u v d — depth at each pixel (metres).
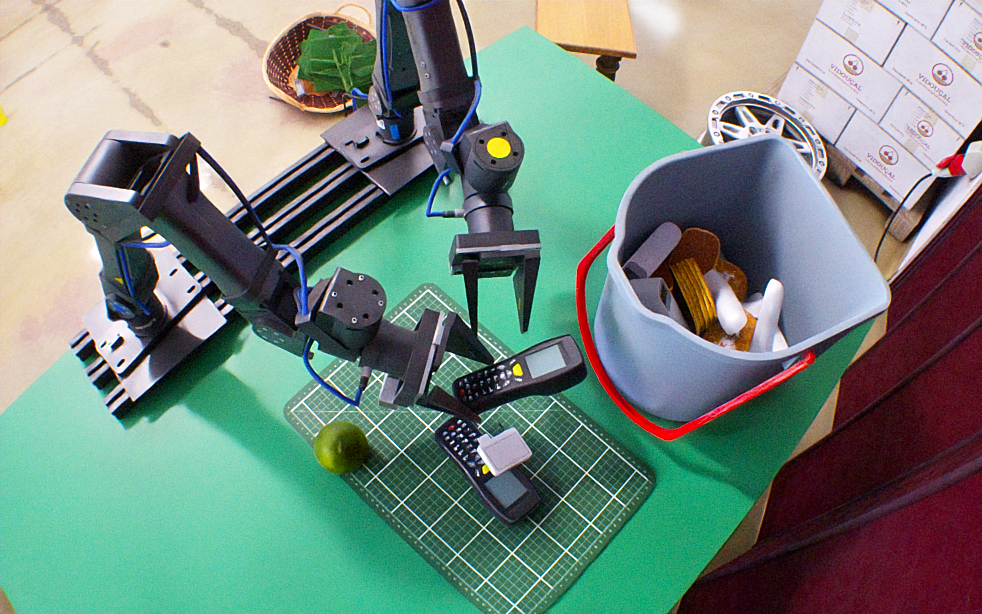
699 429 0.953
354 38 2.359
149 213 0.554
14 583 0.746
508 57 1.280
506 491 0.859
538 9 2.036
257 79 2.435
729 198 0.980
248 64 2.475
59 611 0.742
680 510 0.896
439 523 0.864
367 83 2.313
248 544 0.828
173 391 0.916
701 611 1.464
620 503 0.893
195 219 0.612
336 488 0.876
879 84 1.980
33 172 2.176
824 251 0.868
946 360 1.089
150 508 0.833
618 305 0.839
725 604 1.336
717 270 1.016
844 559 0.914
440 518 0.867
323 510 0.861
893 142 2.085
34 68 2.463
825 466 1.502
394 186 1.064
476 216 0.811
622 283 0.745
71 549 0.788
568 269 1.060
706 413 0.840
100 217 0.578
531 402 0.952
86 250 2.031
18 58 2.502
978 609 0.531
